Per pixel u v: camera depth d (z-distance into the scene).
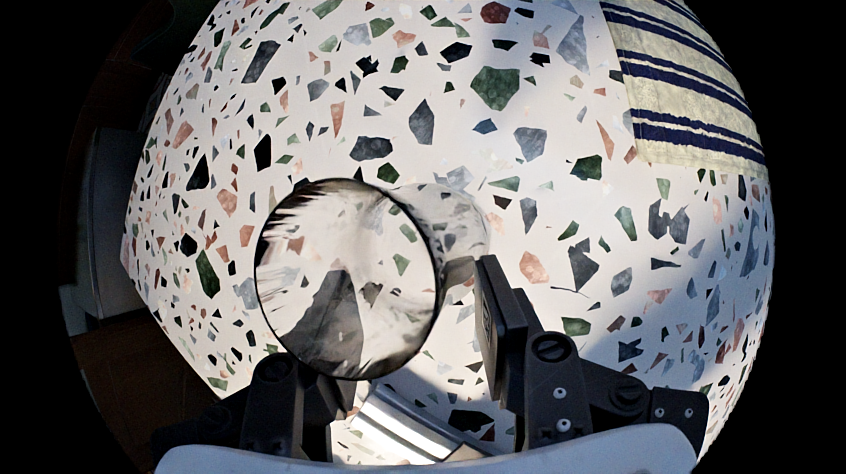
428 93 0.272
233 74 0.324
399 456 0.305
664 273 0.231
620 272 0.243
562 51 0.239
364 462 0.317
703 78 0.192
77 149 0.843
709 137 0.201
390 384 0.300
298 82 0.302
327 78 0.294
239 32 0.321
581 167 0.246
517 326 0.068
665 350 0.232
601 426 0.052
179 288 0.369
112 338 0.571
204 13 0.504
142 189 0.387
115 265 0.697
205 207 0.343
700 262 0.219
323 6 0.290
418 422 0.279
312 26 0.295
